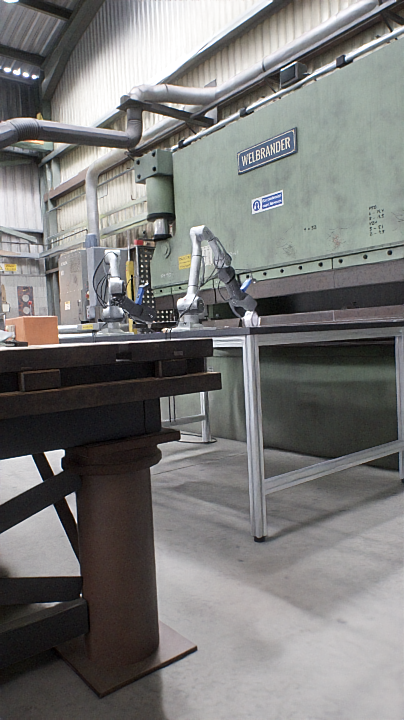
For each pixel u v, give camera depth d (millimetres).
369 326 2520
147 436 1309
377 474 2954
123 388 1171
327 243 3337
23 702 1221
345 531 2150
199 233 2474
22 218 11697
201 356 1321
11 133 4729
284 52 5669
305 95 3396
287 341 2173
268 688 1227
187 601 1647
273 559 1919
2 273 11218
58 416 1194
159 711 1169
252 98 6870
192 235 2492
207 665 1323
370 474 2961
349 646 1373
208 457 3565
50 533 2292
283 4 6338
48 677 1307
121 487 1305
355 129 3130
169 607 1616
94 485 1303
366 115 3068
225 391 4130
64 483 1295
